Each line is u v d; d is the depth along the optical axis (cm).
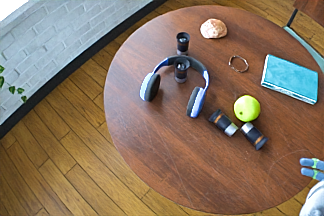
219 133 59.5
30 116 149.4
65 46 145.0
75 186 126.8
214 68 68.9
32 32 118.0
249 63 69.2
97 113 147.6
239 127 59.9
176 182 54.5
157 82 61.6
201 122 61.2
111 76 69.6
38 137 142.0
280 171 53.7
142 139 60.0
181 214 117.3
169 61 67.6
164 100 64.8
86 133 141.7
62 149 137.5
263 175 53.7
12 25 105.1
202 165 56.0
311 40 168.1
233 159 56.1
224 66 69.1
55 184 127.6
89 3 136.6
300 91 61.3
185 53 70.8
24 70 129.2
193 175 55.0
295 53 70.5
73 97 154.1
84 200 122.9
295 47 71.7
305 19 180.0
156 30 77.3
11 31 107.4
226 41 73.7
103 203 121.9
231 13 80.0
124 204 121.3
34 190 126.1
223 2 191.1
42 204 122.1
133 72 69.7
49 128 144.5
